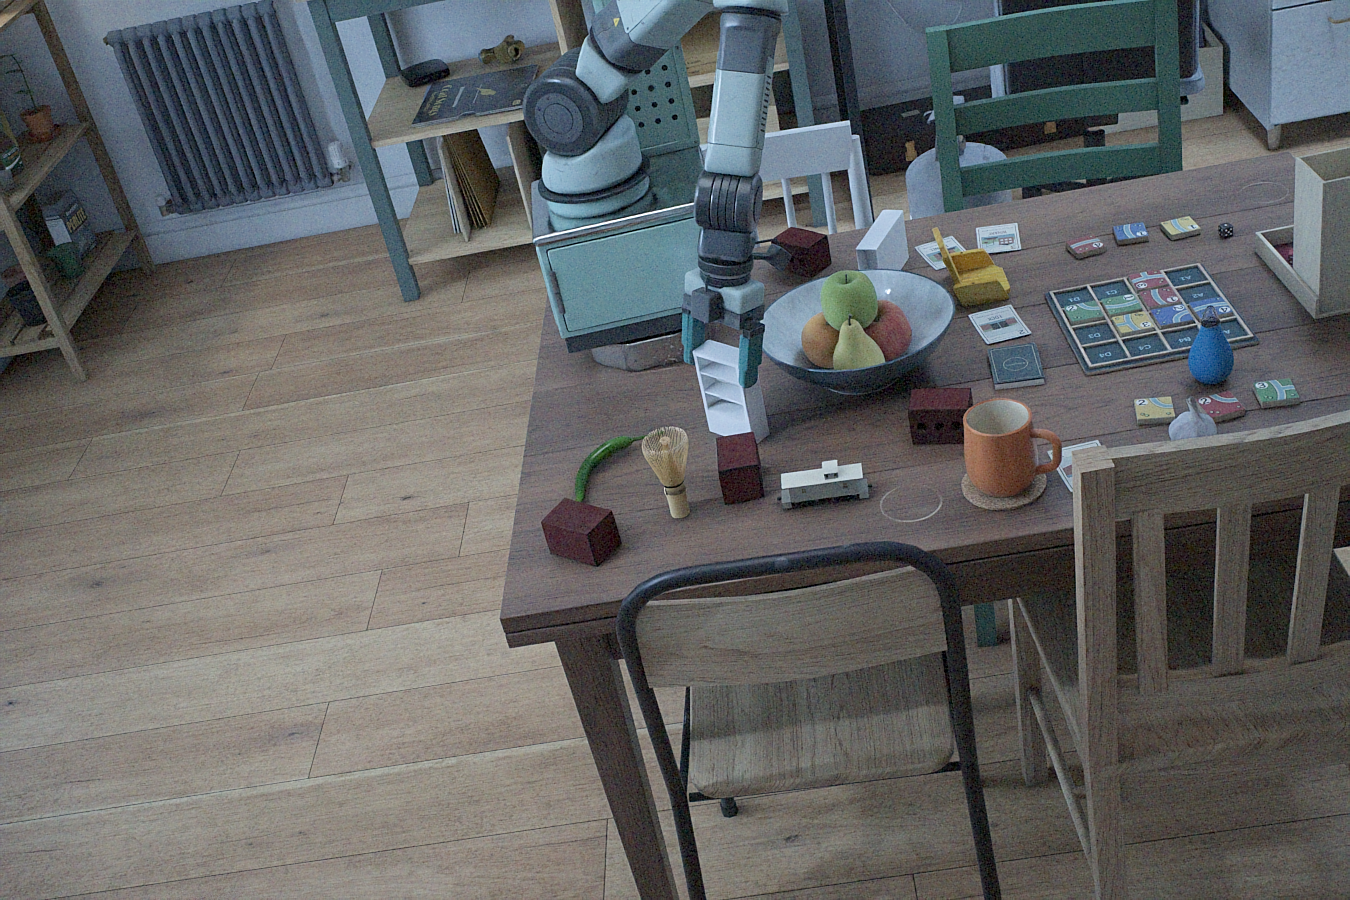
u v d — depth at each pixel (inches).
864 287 78.20
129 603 129.55
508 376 149.92
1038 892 86.88
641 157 83.33
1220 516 61.04
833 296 78.33
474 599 120.52
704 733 77.21
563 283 82.88
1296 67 152.19
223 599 127.32
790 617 64.85
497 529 128.07
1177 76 98.53
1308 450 58.89
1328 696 71.20
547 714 107.57
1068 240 89.59
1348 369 73.32
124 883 101.74
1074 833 89.87
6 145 165.50
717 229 72.86
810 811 95.29
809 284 84.27
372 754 107.64
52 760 114.01
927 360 81.49
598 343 85.36
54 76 179.73
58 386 168.02
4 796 111.62
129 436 154.91
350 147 184.68
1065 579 71.92
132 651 123.65
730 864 92.98
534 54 173.40
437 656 115.43
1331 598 76.54
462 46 178.09
